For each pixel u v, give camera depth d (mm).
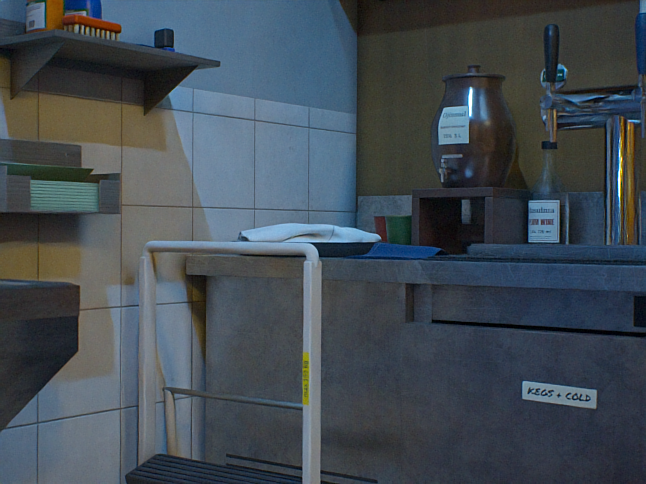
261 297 2158
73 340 1549
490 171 2278
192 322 2249
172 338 2202
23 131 1899
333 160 2645
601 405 1705
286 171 2497
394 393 1966
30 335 1488
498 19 2480
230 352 2210
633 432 1673
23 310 1475
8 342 1458
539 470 1770
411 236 2408
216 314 2233
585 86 2352
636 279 1628
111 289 2068
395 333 1964
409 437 1923
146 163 2139
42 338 1504
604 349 1701
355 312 2018
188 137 2234
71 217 1988
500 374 1813
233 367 2205
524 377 1786
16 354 1469
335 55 2648
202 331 2274
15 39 1806
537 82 2421
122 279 2090
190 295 2243
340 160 2669
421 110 2607
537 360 1771
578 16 2361
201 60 2018
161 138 2172
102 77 2045
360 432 2012
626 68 2295
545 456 1763
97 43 1814
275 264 2059
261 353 2159
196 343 2259
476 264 1795
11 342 1462
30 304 1485
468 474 1850
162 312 2178
